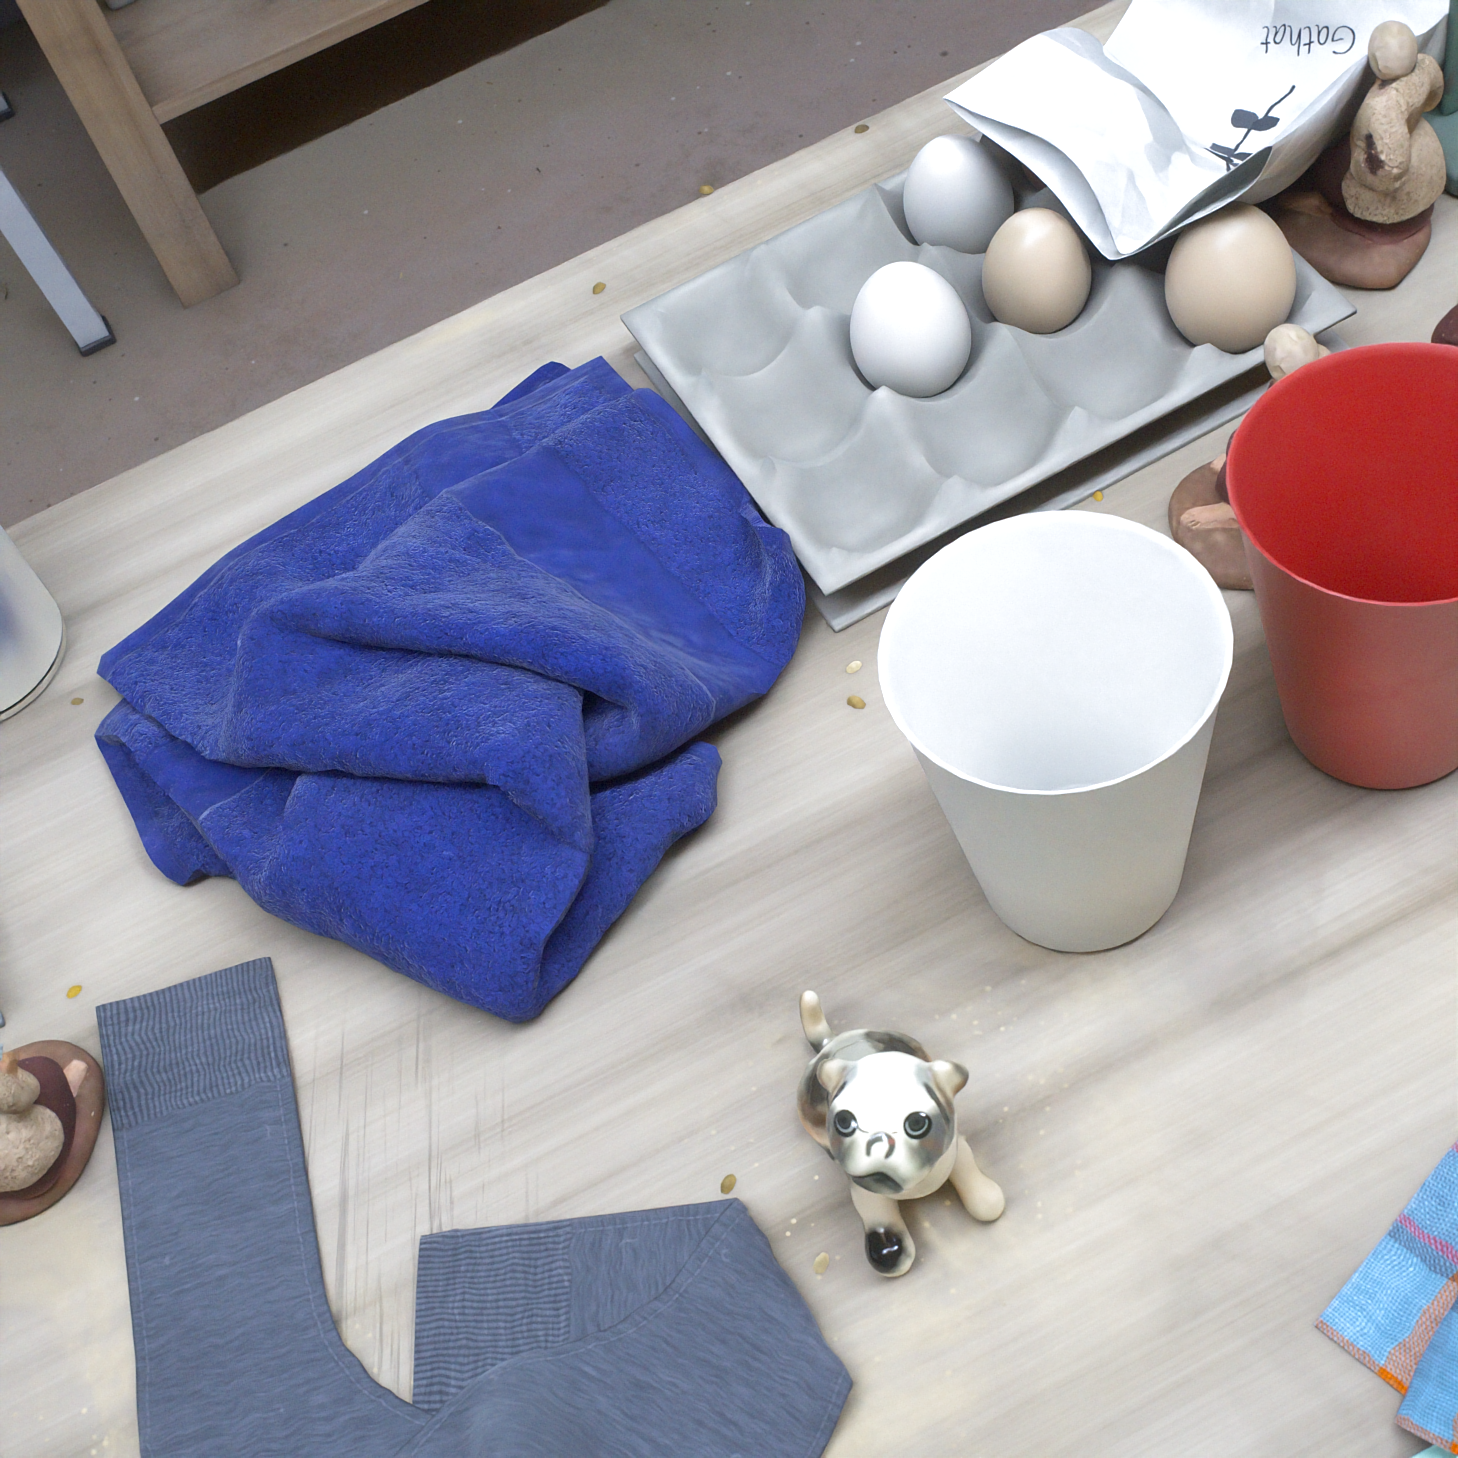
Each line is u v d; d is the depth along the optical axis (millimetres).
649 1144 684
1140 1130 656
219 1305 677
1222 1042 667
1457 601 596
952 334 793
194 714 779
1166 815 622
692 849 740
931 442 799
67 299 2144
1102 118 810
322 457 873
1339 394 658
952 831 725
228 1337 671
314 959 744
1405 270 814
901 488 794
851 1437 622
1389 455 677
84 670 835
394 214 2230
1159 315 803
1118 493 789
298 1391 657
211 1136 710
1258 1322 619
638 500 799
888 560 762
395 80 2348
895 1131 587
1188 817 643
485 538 781
